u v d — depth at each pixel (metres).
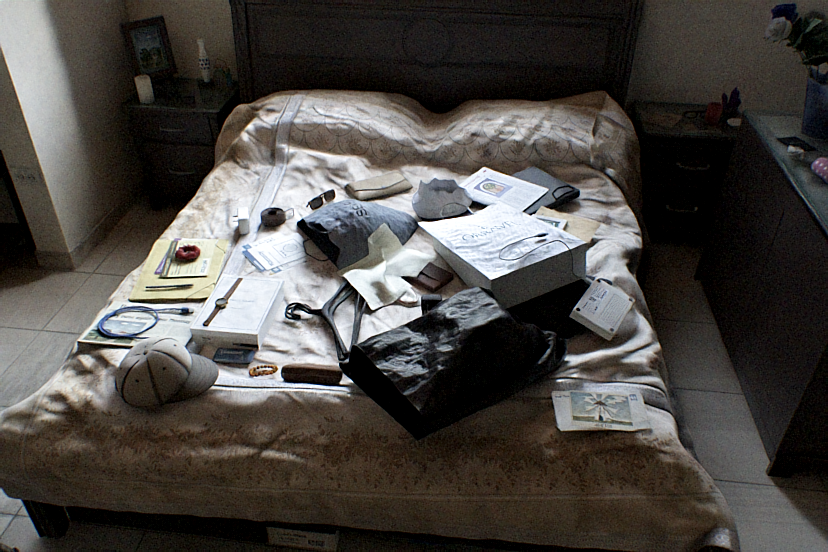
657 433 1.603
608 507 1.530
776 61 3.108
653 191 3.120
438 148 2.810
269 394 1.690
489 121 2.838
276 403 1.677
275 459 1.613
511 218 2.200
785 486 2.127
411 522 1.617
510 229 2.122
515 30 3.014
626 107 3.314
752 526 2.009
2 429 1.664
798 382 2.003
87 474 1.668
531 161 2.749
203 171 3.328
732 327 2.546
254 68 3.243
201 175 3.340
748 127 2.541
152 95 3.184
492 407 1.662
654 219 3.199
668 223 3.205
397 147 2.814
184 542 1.953
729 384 2.495
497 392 1.599
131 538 1.963
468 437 1.613
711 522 1.484
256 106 2.998
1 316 2.791
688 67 3.171
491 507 1.555
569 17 2.961
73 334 2.701
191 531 1.965
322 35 3.128
